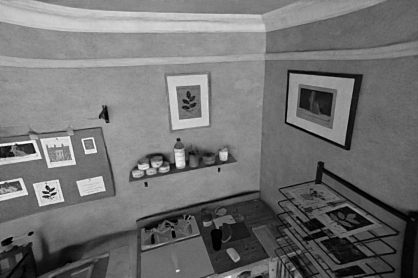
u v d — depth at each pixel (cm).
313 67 124.2
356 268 105.2
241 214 184.8
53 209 155.5
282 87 153.5
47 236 160.1
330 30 110.7
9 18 119.6
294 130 147.2
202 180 185.8
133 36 138.2
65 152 145.3
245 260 144.0
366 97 97.6
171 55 148.3
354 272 103.4
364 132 100.5
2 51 124.2
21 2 114.2
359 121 102.1
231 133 180.7
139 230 172.3
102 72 138.9
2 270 159.2
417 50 80.5
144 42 141.0
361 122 101.2
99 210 165.8
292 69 141.2
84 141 146.8
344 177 114.2
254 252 149.5
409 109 84.6
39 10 117.1
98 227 169.7
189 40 148.9
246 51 163.5
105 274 141.3
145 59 142.0
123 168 161.7
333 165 120.0
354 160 107.3
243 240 159.3
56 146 142.7
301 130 137.6
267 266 152.0
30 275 149.1
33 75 129.6
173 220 174.2
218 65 160.1
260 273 152.0
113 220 171.7
